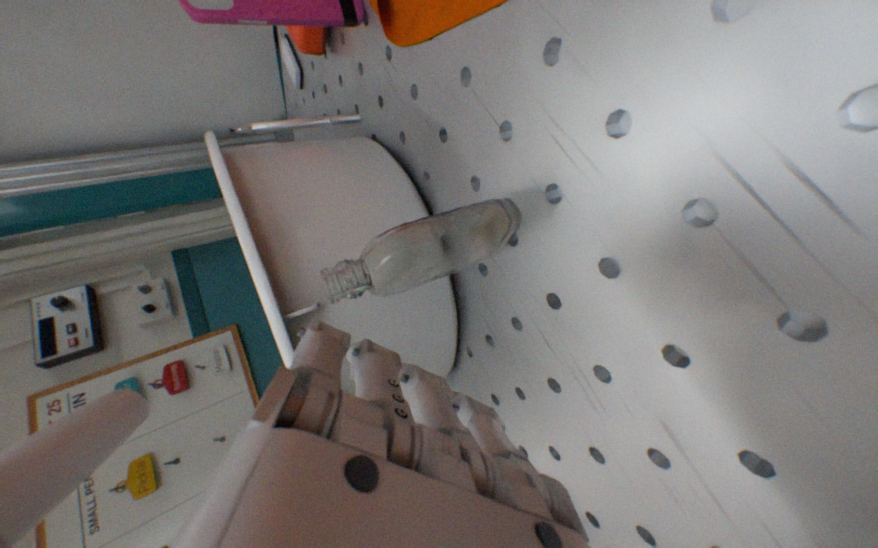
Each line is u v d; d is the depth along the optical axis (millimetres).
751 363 134
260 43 621
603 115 153
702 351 148
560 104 169
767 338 127
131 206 1089
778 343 124
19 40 469
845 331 109
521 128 195
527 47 175
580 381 219
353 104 399
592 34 146
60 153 605
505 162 215
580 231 183
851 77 92
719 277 134
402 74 287
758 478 145
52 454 60
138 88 581
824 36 94
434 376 119
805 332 123
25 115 534
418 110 283
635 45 134
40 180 573
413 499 52
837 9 91
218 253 1194
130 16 502
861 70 91
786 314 127
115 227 1079
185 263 1138
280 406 56
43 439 61
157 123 635
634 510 214
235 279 1164
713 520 169
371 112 363
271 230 248
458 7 205
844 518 124
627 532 226
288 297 240
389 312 281
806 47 97
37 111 537
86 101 558
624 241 163
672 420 171
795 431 128
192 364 986
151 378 941
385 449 59
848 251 103
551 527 63
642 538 216
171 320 1043
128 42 529
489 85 206
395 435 68
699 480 169
